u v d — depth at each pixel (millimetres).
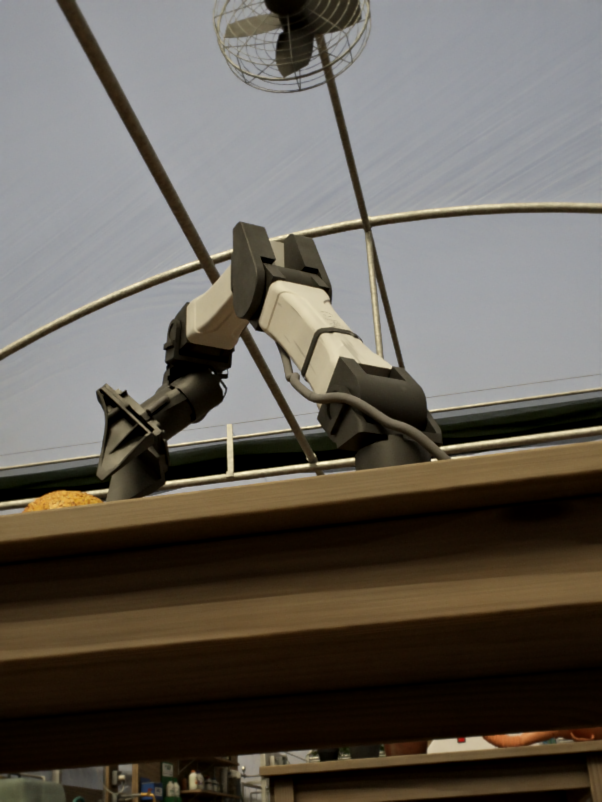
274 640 651
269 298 1022
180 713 1339
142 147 2179
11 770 1356
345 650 1063
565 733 2252
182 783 8820
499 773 2206
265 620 644
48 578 687
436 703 1276
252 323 1055
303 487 632
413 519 650
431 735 1263
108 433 1197
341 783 2266
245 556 664
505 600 618
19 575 692
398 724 1276
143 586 670
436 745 2608
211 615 652
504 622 977
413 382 863
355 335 940
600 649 1142
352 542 652
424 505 636
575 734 2256
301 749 1291
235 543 669
